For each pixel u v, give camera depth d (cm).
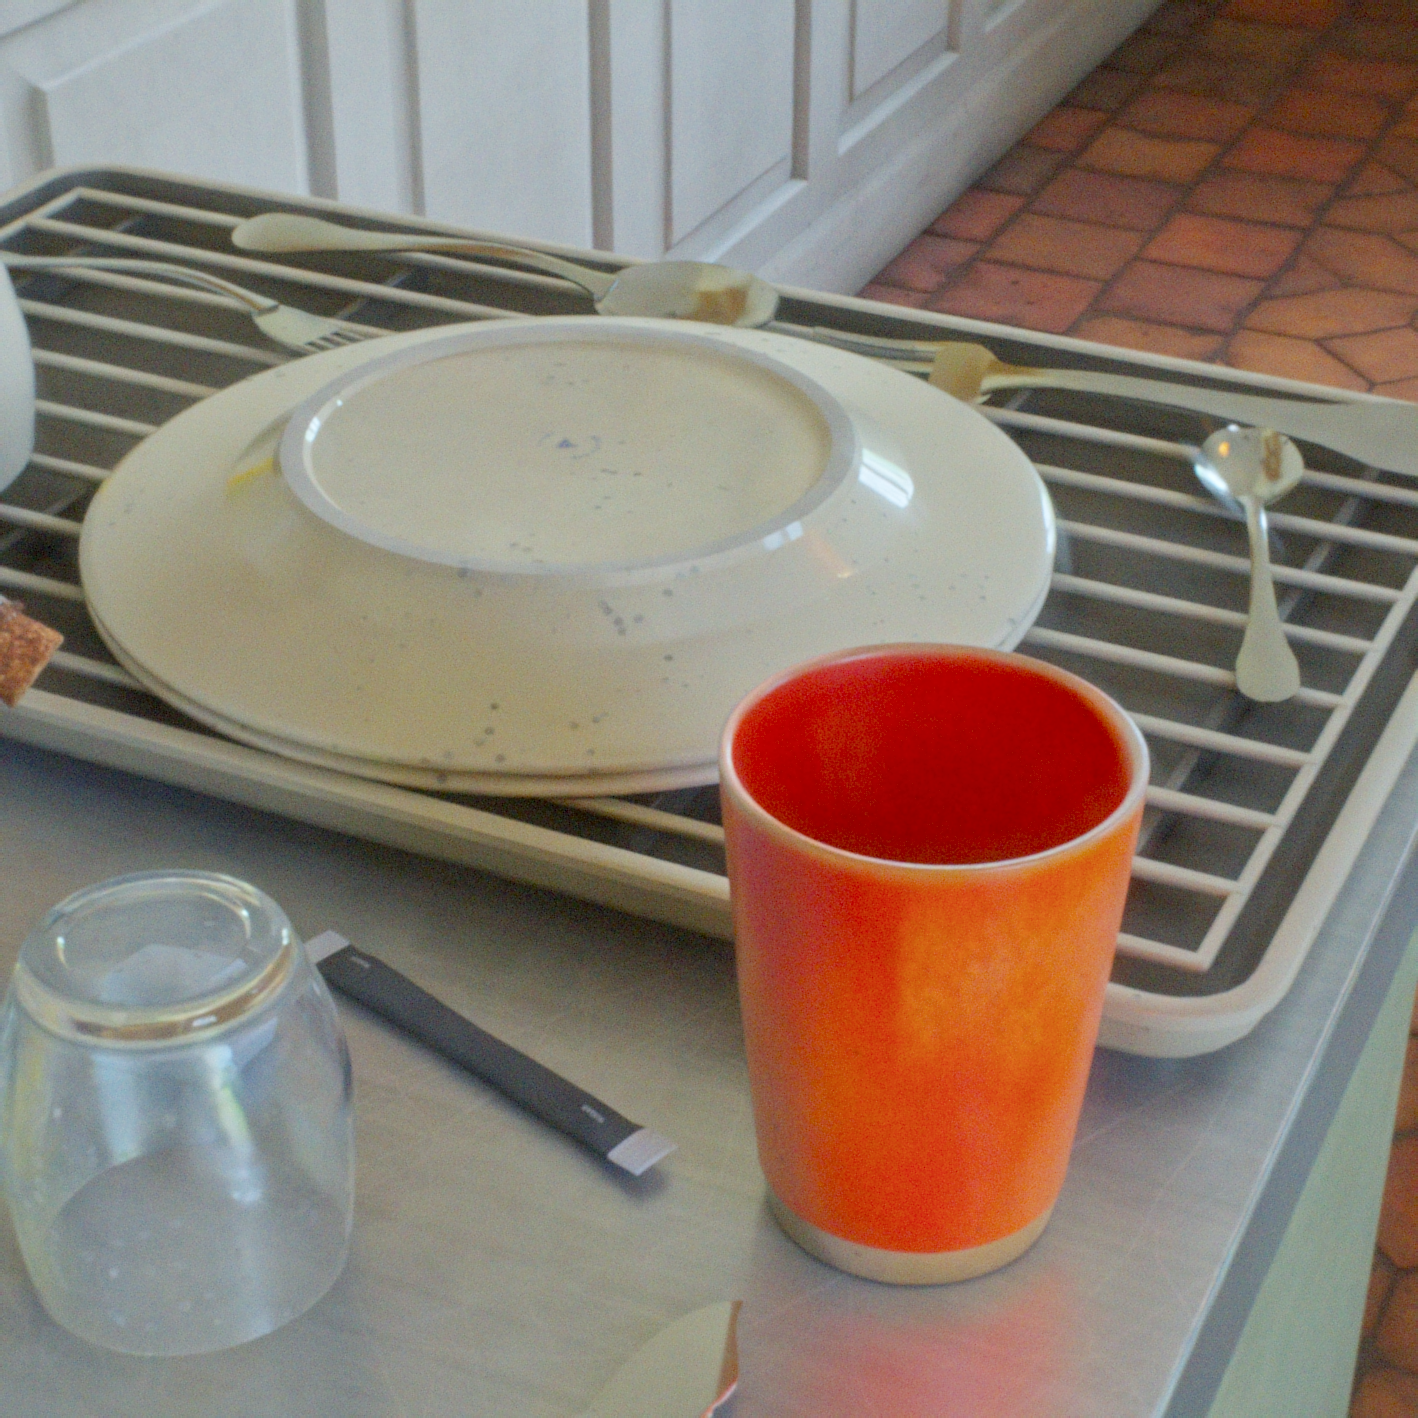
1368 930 66.1
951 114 337.0
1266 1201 59.1
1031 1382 53.6
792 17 289.2
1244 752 68.0
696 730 66.4
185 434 79.3
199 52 193.5
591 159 254.5
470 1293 55.7
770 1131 55.5
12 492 82.6
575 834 67.4
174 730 68.1
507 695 67.1
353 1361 54.1
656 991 64.0
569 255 93.7
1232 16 405.8
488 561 69.4
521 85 237.3
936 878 49.6
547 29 239.3
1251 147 360.5
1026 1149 54.2
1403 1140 195.0
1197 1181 58.5
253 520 73.0
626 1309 55.3
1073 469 84.0
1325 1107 64.4
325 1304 55.4
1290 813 65.6
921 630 70.1
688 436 75.9
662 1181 58.5
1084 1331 54.8
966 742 56.7
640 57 256.4
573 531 71.2
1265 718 72.0
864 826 57.5
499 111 234.7
